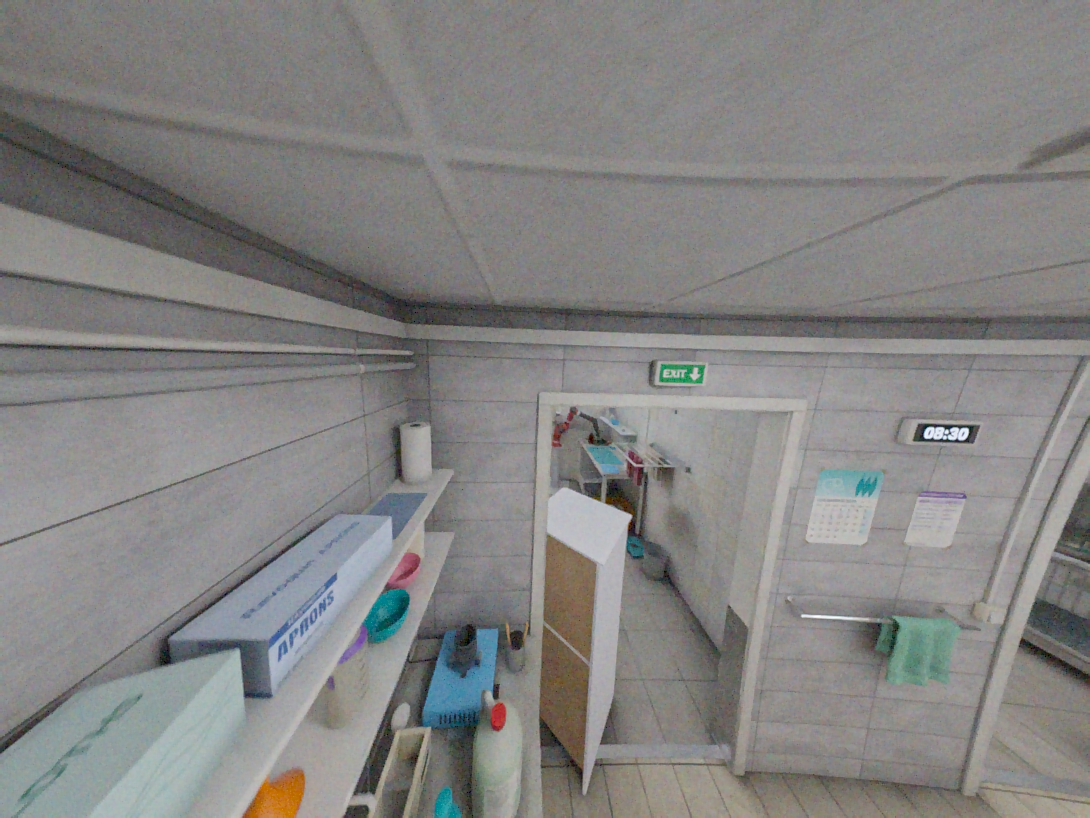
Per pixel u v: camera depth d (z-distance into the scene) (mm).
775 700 1436
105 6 181
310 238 475
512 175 285
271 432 511
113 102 254
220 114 250
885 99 211
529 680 1109
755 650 1363
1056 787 1644
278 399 522
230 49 192
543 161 273
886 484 1241
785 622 1356
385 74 201
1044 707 1978
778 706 1443
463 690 1011
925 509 1270
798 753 1499
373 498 855
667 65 182
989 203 347
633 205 332
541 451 1123
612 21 162
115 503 337
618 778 1446
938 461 1230
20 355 282
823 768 1520
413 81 204
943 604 1367
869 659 1411
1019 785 1623
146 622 372
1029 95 219
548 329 1043
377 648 708
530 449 1131
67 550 311
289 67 197
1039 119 239
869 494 1245
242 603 418
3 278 276
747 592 1354
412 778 859
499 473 1144
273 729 357
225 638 372
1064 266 569
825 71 190
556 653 1424
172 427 379
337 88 208
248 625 387
